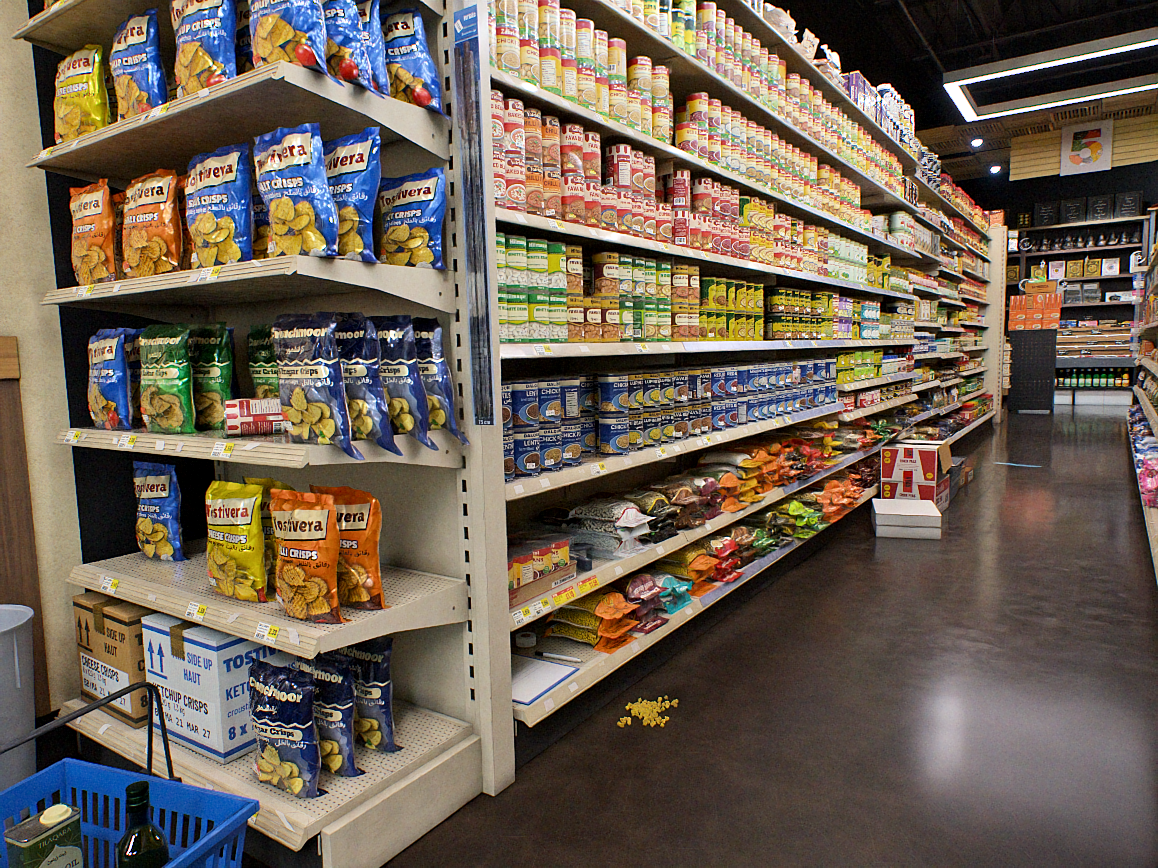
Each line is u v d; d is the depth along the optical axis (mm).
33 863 1230
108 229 1713
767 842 1491
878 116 4357
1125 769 1717
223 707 1535
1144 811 1566
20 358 1834
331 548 1379
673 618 2323
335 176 1370
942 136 9622
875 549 3583
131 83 1557
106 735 1718
